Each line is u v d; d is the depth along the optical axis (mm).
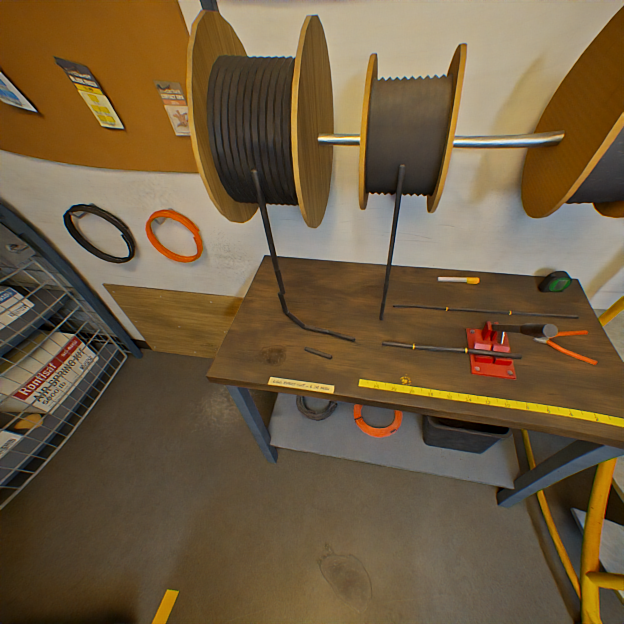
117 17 889
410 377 967
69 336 1843
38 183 1347
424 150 643
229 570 1427
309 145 686
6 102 1097
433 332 1071
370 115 637
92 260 1640
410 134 635
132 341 2194
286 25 825
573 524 1490
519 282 1198
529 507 1519
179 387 2027
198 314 1796
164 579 1434
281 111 635
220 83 656
